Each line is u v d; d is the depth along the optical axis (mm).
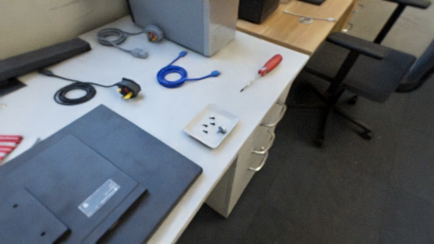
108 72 691
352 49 957
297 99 1702
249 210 1151
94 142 502
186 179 451
